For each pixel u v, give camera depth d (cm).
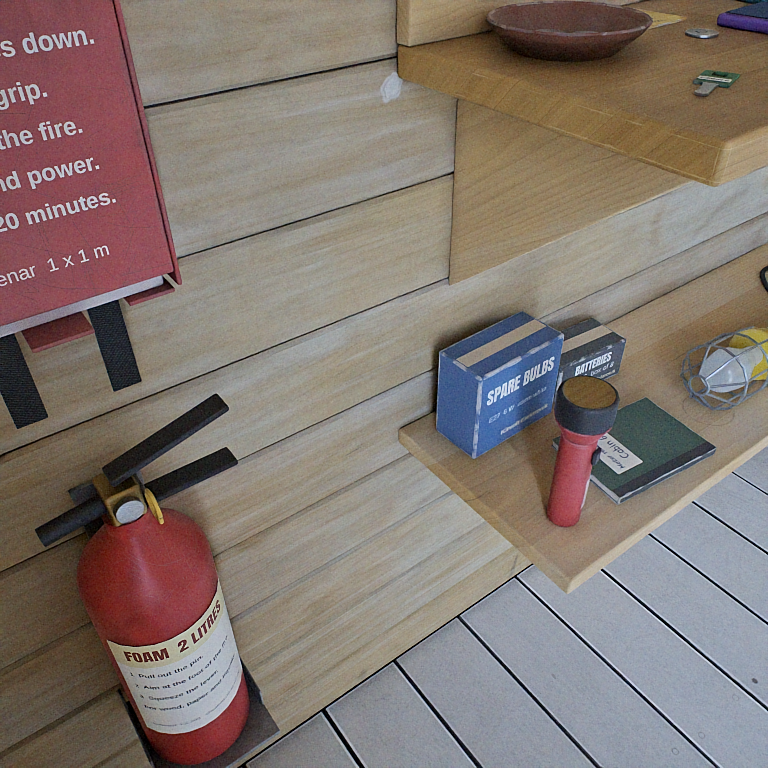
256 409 67.7
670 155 40.5
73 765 77.9
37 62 38.2
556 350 77.8
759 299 104.0
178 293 56.3
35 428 54.7
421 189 66.3
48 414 54.8
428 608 111.1
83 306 47.5
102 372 55.8
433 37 56.4
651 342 95.7
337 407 74.5
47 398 54.0
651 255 97.9
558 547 68.4
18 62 37.6
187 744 68.2
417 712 106.3
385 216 65.3
